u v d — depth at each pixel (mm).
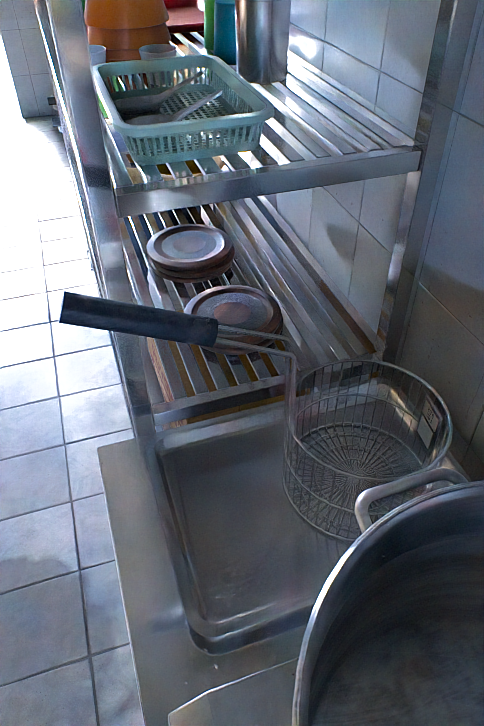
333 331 1222
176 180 652
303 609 636
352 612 407
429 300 846
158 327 520
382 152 711
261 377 923
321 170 688
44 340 1940
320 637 315
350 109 832
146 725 552
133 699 1106
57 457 1558
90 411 1688
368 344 1004
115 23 955
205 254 1142
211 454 798
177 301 1603
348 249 1067
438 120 690
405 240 800
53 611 1236
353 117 807
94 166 592
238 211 1362
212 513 726
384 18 800
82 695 1111
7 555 1338
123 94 869
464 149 701
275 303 1034
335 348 977
